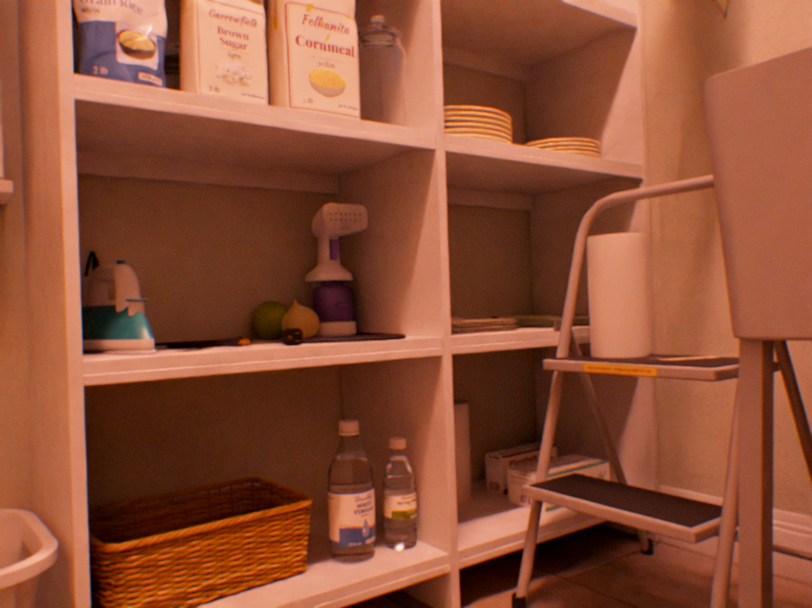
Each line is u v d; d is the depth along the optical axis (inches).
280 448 58.13
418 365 52.12
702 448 61.05
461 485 62.28
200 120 42.27
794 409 43.28
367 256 57.56
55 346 37.80
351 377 60.20
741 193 33.85
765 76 32.45
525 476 60.28
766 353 34.50
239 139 47.17
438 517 50.60
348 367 60.57
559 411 73.34
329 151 51.59
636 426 65.53
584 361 48.80
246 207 56.77
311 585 44.67
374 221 56.54
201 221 54.52
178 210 53.46
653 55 64.00
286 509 45.10
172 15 53.49
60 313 36.22
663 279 63.77
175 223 53.31
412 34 51.63
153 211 52.34
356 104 47.36
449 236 69.52
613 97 66.67
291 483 58.66
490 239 72.84
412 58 51.71
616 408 67.35
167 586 40.52
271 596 43.14
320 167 57.21
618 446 67.28
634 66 64.65
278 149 50.43
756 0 56.13
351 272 59.72
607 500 45.33
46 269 39.63
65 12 35.30
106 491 49.97
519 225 75.43
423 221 51.13
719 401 59.64
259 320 53.99
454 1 58.65
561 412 73.12
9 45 46.91
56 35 35.08
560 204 72.47
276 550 45.01
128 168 50.50
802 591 52.21
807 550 53.53
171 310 52.99
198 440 54.02
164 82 40.64
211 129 44.40
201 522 50.84
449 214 69.58
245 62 42.85
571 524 57.46
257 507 52.88
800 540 53.94
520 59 73.02
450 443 49.74
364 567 47.49
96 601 41.48
